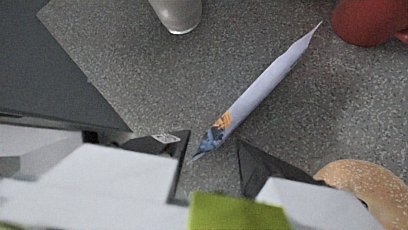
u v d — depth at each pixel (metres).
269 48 0.181
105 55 0.209
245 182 0.094
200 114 0.176
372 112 0.154
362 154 0.148
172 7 0.157
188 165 0.167
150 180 0.053
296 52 0.120
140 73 0.197
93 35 0.219
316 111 0.161
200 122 0.174
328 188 0.068
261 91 0.118
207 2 0.205
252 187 0.085
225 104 0.175
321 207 0.058
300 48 0.120
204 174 0.163
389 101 0.154
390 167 0.143
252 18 0.191
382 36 0.149
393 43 0.164
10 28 0.275
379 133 0.149
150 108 0.186
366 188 0.122
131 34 0.210
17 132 0.722
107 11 0.224
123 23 0.216
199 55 0.191
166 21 0.180
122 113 0.189
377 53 0.164
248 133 0.165
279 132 0.161
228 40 0.190
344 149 0.151
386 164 0.144
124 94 0.194
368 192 0.122
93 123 0.590
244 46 0.185
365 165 0.127
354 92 0.160
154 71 0.195
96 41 0.216
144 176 0.054
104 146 0.066
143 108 0.187
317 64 0.170
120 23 0.217
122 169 0.055
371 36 0.151
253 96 0.118
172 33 0.202
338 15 0.163
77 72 0.413
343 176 0.127
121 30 0.214
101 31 0.218
